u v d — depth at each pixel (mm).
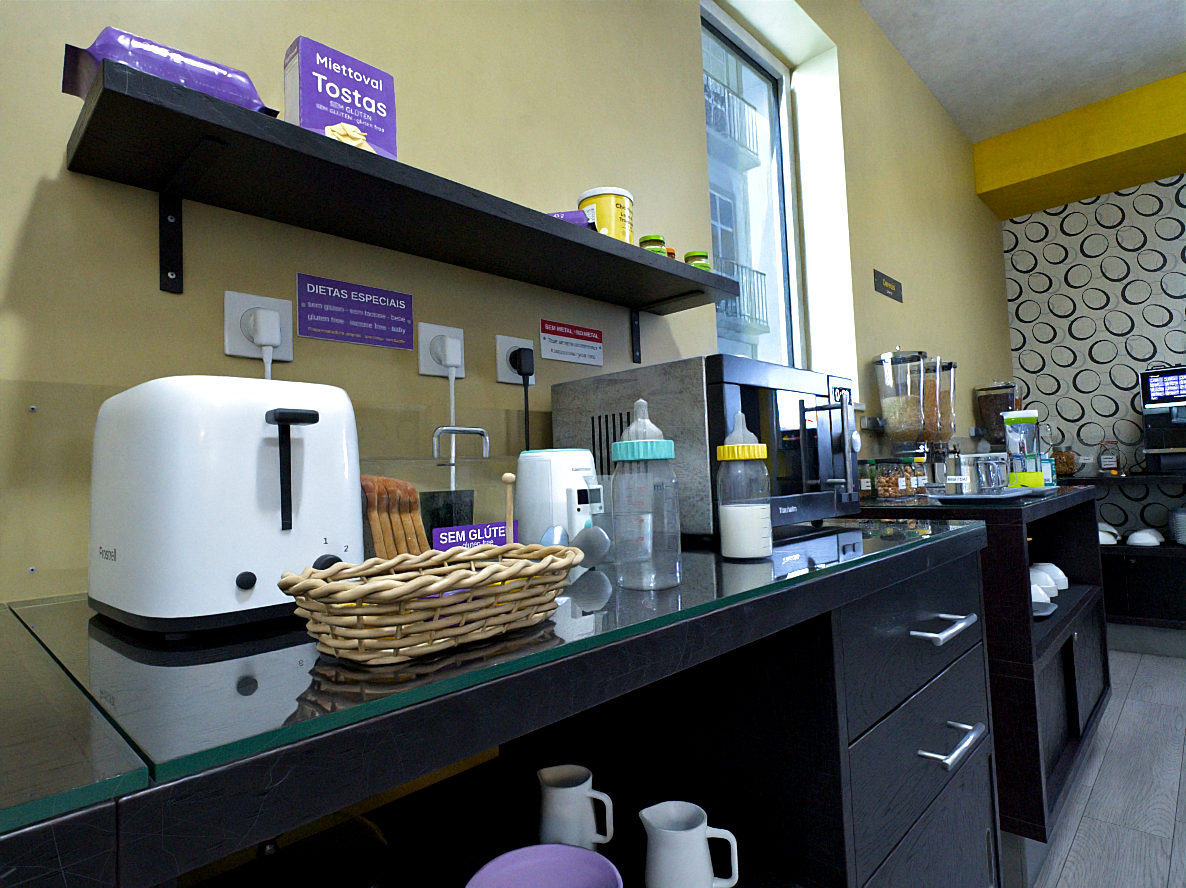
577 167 1335
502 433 1149
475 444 1106
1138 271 3728
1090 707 2048
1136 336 3732
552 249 1040
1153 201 3685
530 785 977
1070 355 3945
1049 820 1474
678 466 976
